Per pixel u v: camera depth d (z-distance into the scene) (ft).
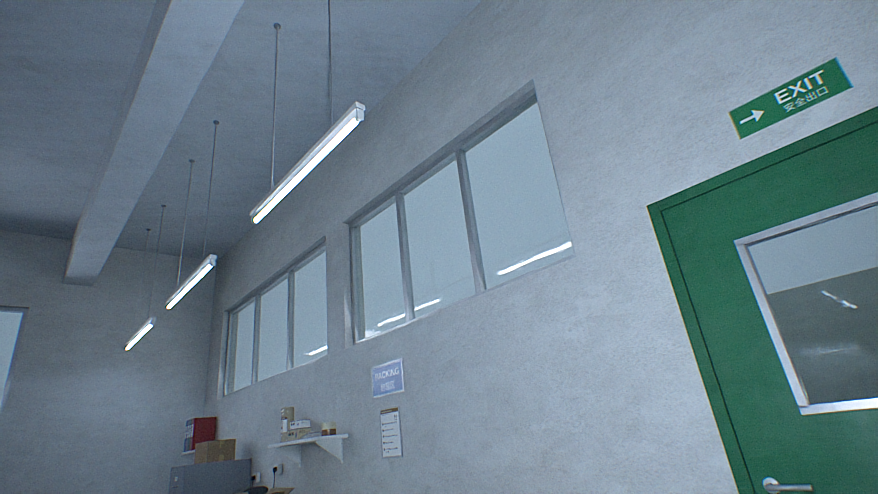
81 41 10.646
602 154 7.595
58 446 16.764
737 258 5.851
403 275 11.474
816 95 5.531
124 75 11.678
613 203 7.284
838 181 5.235
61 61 11.092
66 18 10.081
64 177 15.301
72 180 15.499
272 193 8.803
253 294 18.951
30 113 12.526
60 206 16.871
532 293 8.141
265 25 10.773
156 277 20.920
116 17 10.185
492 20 10.339
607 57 7.869
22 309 17.660
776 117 5.804
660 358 6.327
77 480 16.768
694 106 6.609
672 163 6.697
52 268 18.539
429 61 11.940
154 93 9.802
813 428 5.008
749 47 6.202
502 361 8.365
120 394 18.508
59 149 13.996
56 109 12.493
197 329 21.260
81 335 18.371
